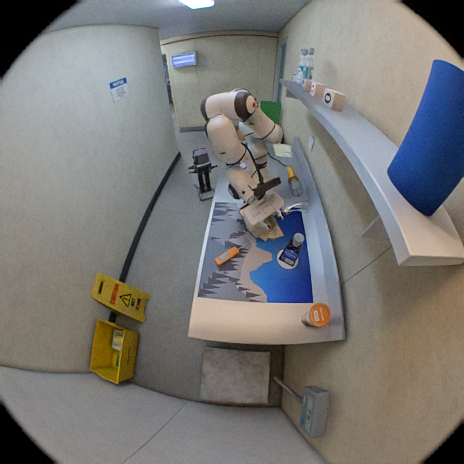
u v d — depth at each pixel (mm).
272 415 845
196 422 674
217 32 1558
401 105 234
